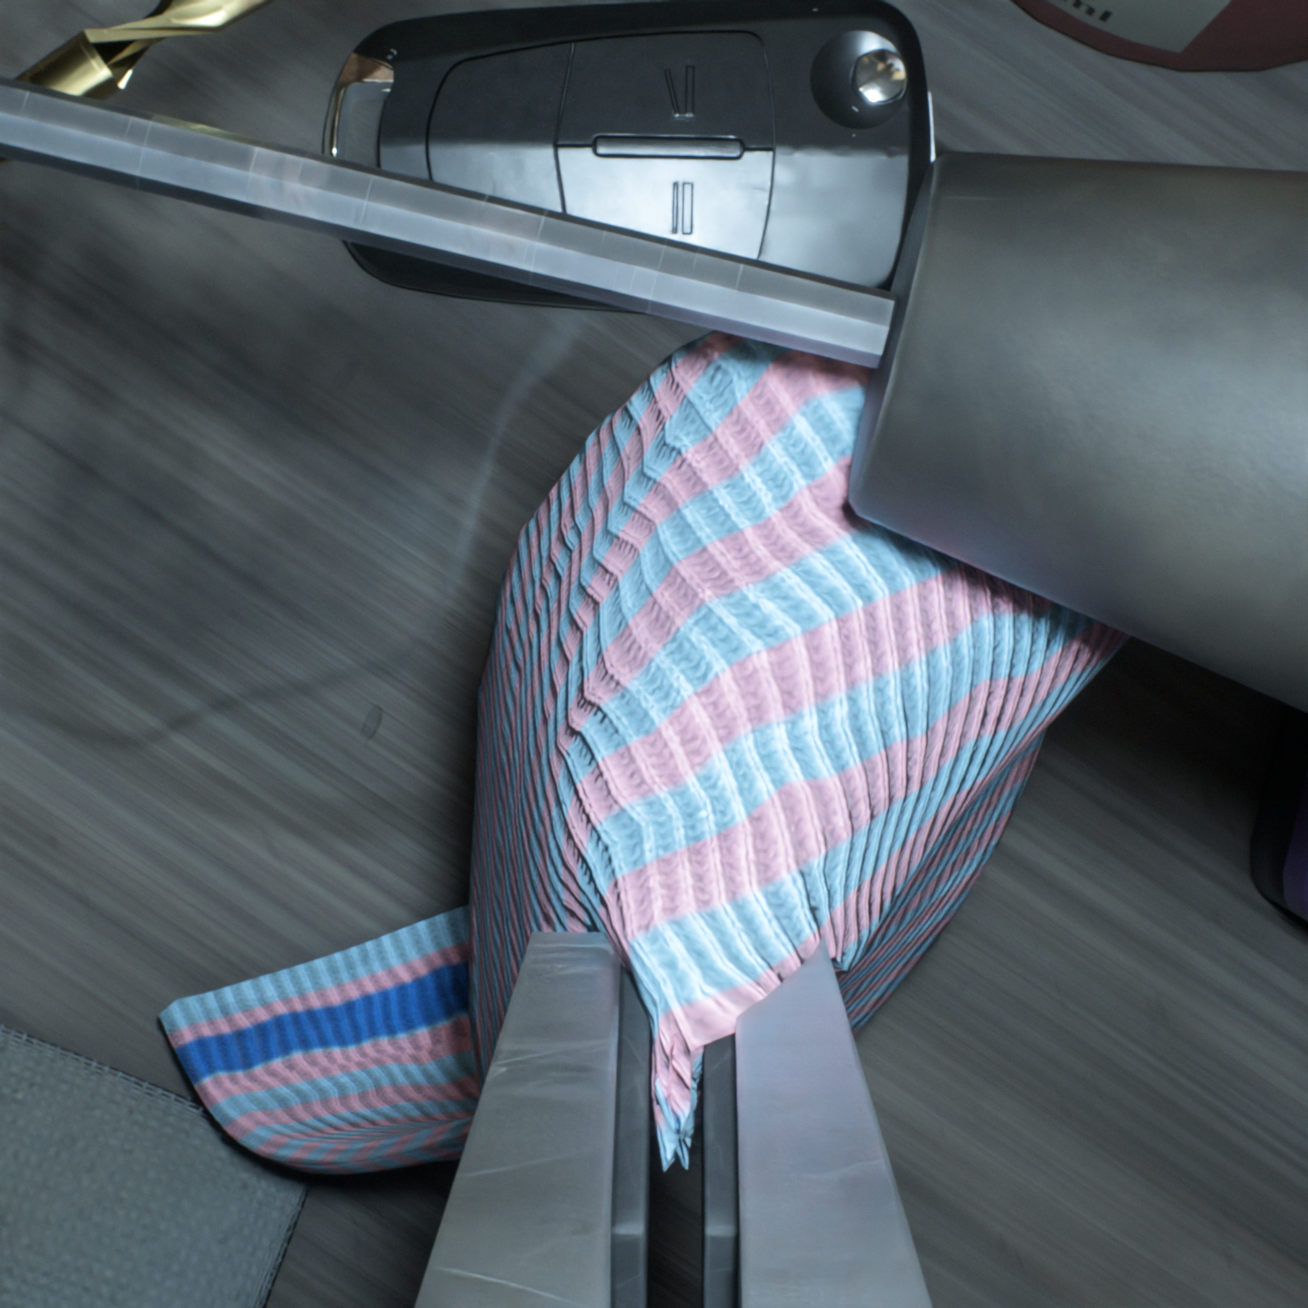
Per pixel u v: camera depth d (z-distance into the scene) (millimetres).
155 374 409
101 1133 401
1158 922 411
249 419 409
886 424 203
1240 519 199
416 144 394
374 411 409
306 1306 411
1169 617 206
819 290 211
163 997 410
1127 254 201
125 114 211
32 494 409
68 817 410
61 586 410
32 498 409
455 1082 396
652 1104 211
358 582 410
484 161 394
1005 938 411
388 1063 397
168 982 410
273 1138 375
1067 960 411
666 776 218
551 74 394
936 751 230
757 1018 210
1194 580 203
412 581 410
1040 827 410
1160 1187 411
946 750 232
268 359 409
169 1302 399
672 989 208
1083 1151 411
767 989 212
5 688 410
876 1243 187
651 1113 229
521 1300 182
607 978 214
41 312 409
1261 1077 411
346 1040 399
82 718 410
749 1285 183
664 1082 208
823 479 228
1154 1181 411
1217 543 200
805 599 223
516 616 268
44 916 410
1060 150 409
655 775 218
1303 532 198
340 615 410
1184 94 409
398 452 409
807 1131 198
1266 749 410
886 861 229
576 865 221
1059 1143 411
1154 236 201
